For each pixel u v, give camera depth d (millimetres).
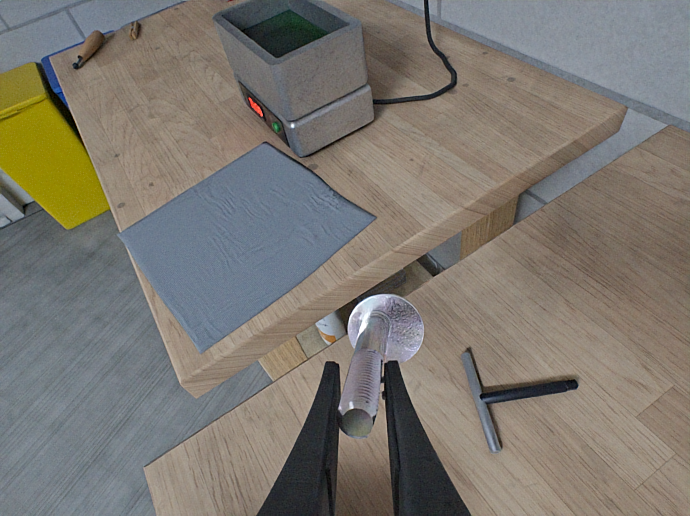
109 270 1800
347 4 848
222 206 545
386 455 336
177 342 432
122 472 1280
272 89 504
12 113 1592
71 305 1716
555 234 436
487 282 415
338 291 449
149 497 1224
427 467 97
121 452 1317
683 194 440
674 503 290
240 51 536
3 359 1609
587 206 451
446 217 475
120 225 557
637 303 378
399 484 98
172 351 427
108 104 760
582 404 335
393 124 591
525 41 617
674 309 369
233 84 732
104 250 1880
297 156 584
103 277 1781
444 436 337
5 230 2079
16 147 1685
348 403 115
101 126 718
